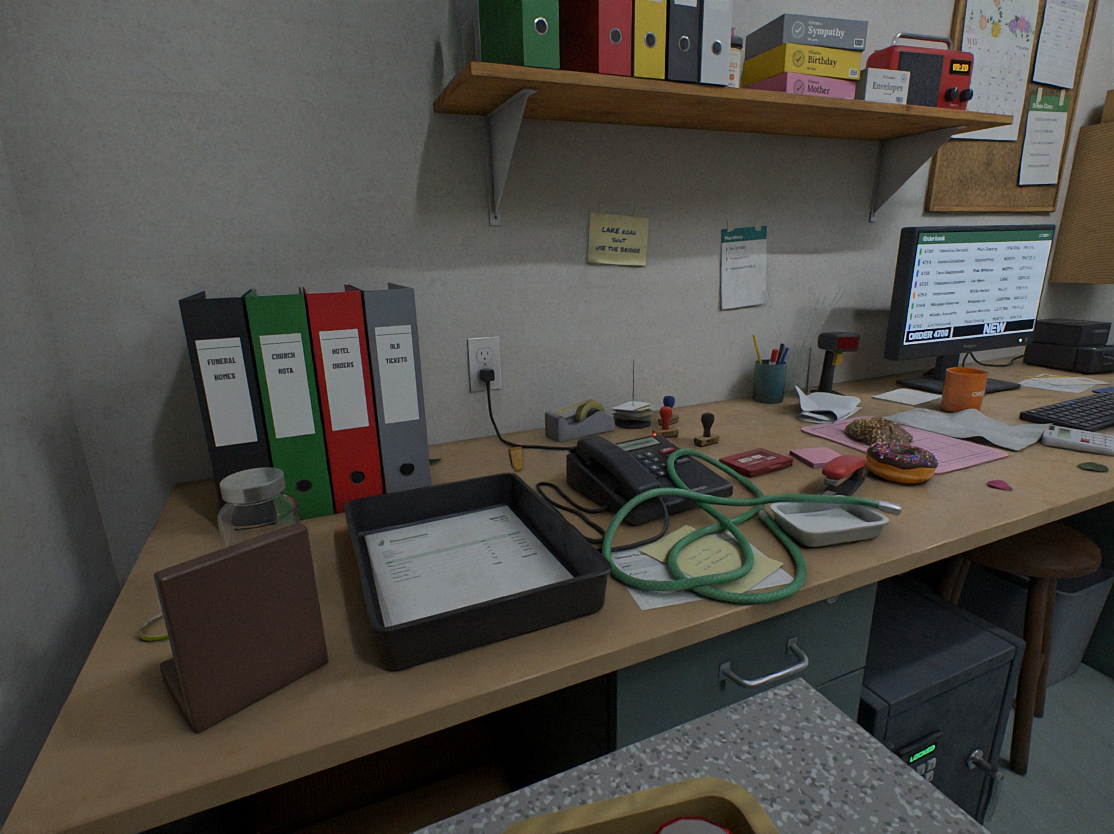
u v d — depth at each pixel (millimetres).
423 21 1028
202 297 939
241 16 925
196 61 916
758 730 281
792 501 833
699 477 926
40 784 448
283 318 808
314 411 855
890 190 1508
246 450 831
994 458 1045
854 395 1518
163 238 956
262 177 990
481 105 1026
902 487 943
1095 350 1645
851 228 1547
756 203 1406
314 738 484
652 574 712
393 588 685
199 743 482
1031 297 1566
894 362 1746
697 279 1392
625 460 881
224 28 920
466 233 1149
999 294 1519
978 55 1552
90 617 916
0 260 795
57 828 413
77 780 451
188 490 1016
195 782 446
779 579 693
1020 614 1488
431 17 1032
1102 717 1401
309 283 1059
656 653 605
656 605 649
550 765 913
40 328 888
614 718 667
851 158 1488
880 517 782
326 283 1070
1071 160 1844
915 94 1328
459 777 993
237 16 923
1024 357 1822
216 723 502
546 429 1243
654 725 690
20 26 828
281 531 520
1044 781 1241
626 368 1374
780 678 702
